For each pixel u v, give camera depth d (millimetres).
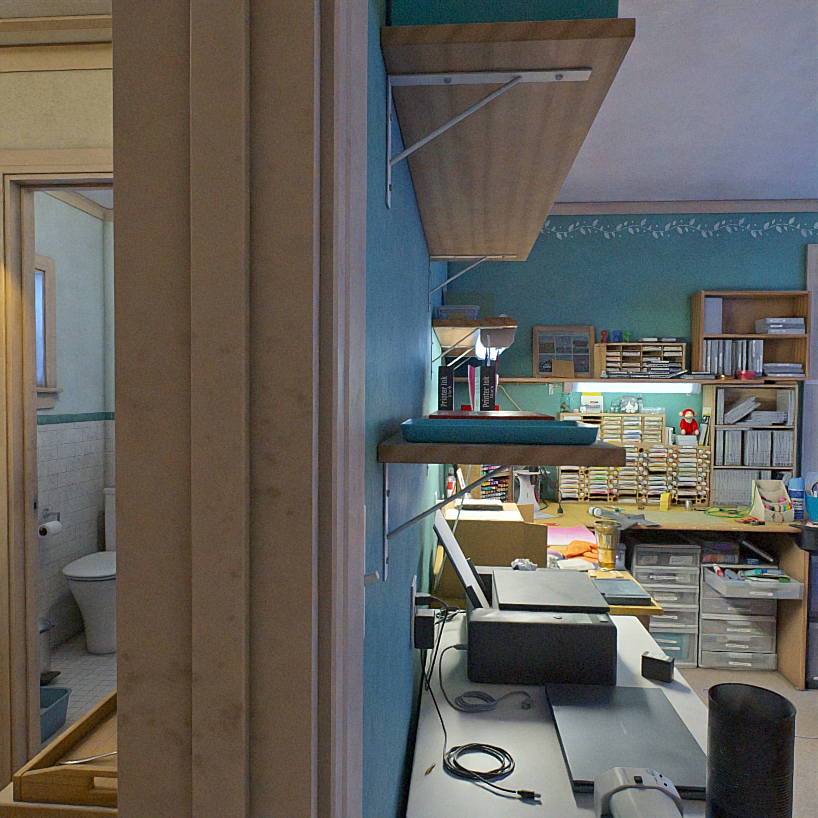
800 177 3093
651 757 1021
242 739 374
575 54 661
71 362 3500
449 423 827
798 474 3530
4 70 2019
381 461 662
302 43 368
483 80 713
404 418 984
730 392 3536
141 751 390
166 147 376
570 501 3497
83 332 3608
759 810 793
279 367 375
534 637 1301
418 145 715
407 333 1020
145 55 375
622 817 821
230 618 371
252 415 377
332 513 393
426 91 746
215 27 360
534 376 3543
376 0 620
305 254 372
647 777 888
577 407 3612
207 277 365
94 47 1960
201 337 367
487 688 1300
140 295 380
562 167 992
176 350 380
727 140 2652
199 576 372
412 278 1108
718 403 3412
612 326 3581
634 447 3505
